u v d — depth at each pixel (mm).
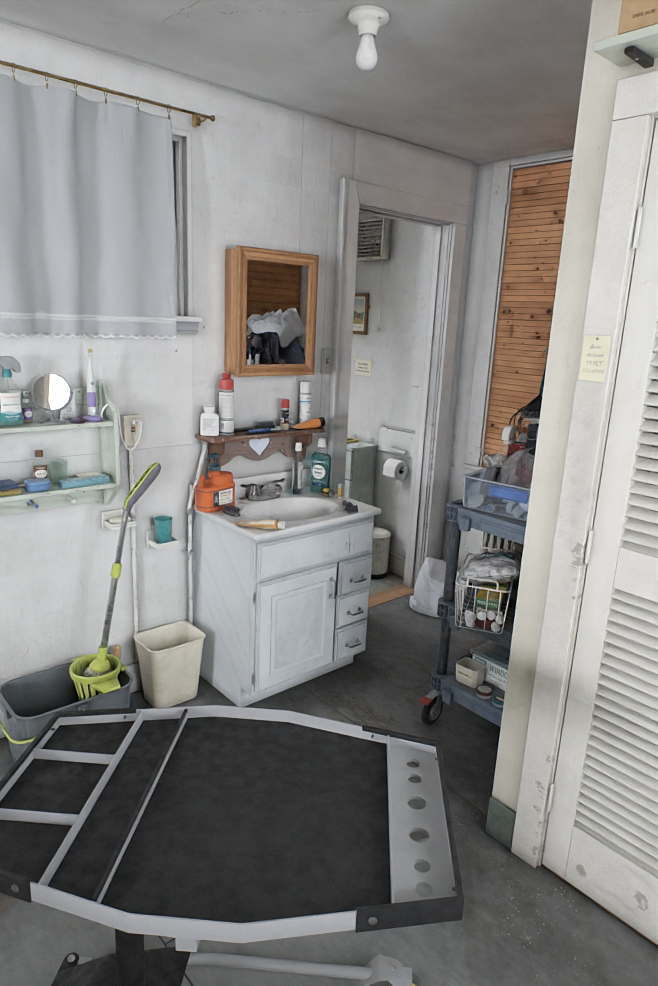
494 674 2566
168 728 1384
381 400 4153
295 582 2644
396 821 1155
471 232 3584
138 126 2241
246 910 971
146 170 2297
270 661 2648
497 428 3642
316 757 1315
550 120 2691
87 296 2285
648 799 1731
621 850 1807
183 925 924
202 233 2564
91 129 2174
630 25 1378
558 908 1859
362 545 2859
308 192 2842
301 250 2884
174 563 2813
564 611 1797
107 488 2483
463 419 3808
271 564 2542
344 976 1572
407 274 3858
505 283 3485
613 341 1598
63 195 2113
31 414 2250
